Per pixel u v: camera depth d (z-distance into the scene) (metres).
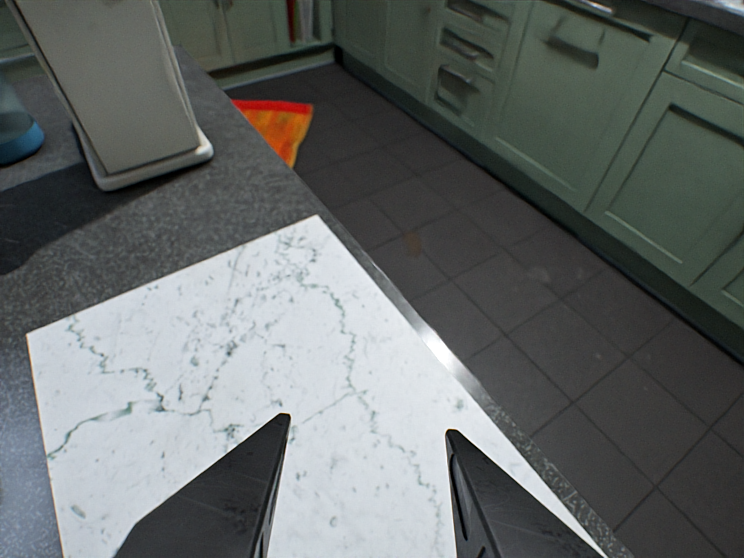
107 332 0.363
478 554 0.098
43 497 0.278
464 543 0.108
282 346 0.359
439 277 1.607
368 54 2.393
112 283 0.399
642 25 1.183
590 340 1.439
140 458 0.297
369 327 0.374
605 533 0.273
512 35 1.557
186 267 0.415
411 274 1.613
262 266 0.417
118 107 0.426
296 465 0.297
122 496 0.280
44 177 0.503
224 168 0.521
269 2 2.303
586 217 1.698
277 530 0.270
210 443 0.305
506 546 0.091
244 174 0.514
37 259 0.417
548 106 1.567
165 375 0.339
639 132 1.319
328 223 0.461
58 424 0.310
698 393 1.318
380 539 0.268
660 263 1.444
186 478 0.289
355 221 1.798
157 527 0.084
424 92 2.123
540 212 1.867
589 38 1.333
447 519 0.277
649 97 1.250
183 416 0.317
